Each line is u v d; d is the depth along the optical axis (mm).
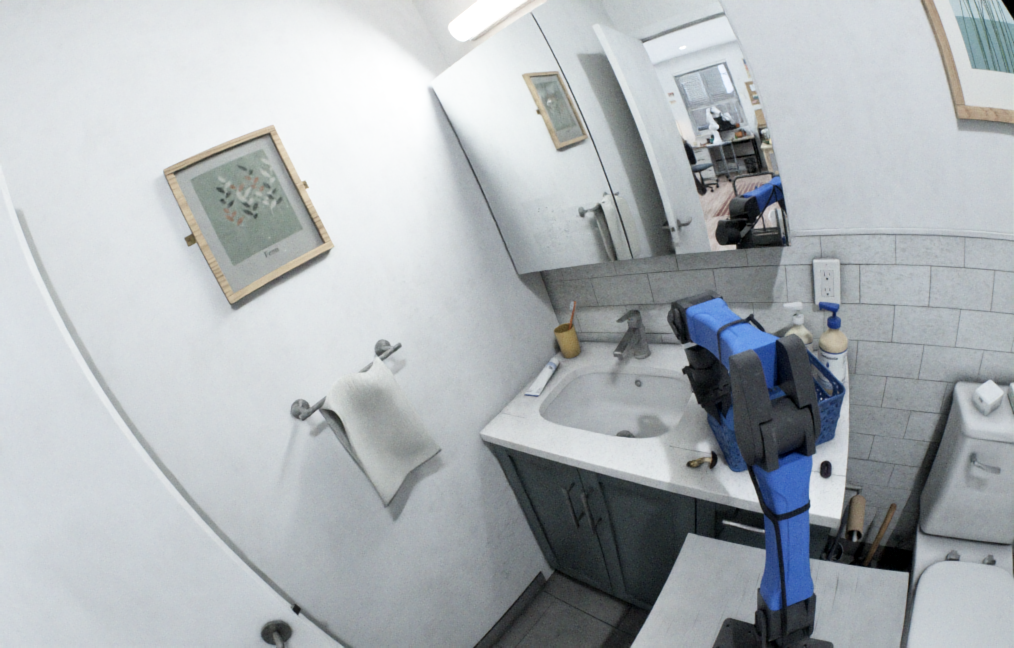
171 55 567
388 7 867
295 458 847
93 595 441
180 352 686
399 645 1050
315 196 828
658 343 1105
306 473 864
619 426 1112
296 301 827
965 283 276
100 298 576
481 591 1244
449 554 1141
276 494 822
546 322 1331
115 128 535
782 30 370
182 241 667
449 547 1139
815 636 305
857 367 611
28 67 354
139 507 498
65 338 418
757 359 315
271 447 812
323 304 865
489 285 1161
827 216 533
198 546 556
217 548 575
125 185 575
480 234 1128
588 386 1220
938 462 400
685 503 693
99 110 502
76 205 517
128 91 531
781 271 688
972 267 247
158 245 637
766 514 311
